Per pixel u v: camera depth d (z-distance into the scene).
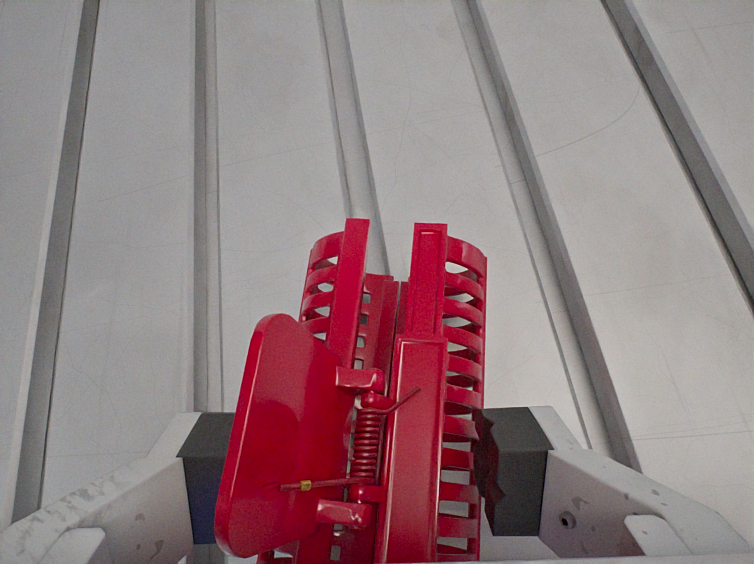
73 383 0.145
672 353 0.129
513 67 0.172
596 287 0.138
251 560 0.121
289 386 0.085
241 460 0.073
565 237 0.145
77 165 0.194
